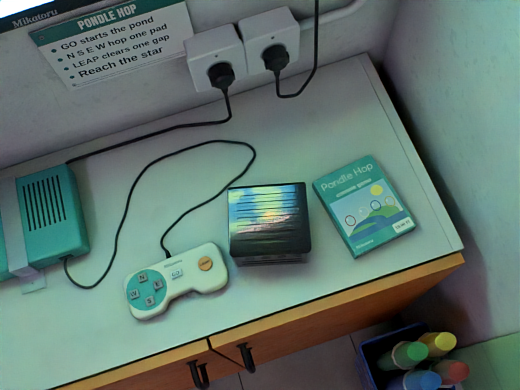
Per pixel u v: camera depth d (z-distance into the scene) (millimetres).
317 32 769
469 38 643
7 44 637
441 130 804
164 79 797
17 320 777
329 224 792
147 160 859
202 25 716
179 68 785
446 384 842
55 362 749
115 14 643
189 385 1231
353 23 820
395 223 761
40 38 637
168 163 853
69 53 678
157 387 1018
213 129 870
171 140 869
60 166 820
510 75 584
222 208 816
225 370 1166
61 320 771
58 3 518
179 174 844
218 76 724
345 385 1373
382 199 777
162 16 670
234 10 710
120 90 788
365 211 772
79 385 739
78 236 774
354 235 760
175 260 768
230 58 730
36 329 769
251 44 717
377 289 755
